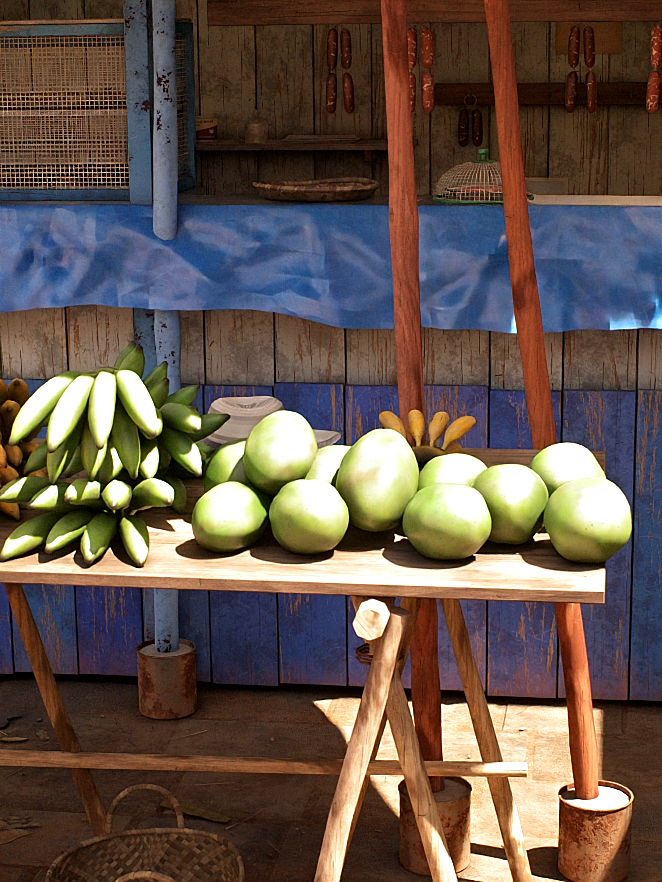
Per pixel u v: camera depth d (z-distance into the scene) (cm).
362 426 462.0
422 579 270.6
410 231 352.7
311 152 601.4
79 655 488.0
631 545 458.2
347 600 473.2
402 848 380.2
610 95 577.9
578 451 295.7
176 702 463.9
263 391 464.0
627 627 463.0
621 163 586.7
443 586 267.8
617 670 465.9
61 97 461.6
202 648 482.2
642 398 449.5
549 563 277.8
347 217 438.2
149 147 447.7
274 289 440.6
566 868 374.3
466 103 585.5
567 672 368.5
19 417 279.7
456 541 273.3
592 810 367.6
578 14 449.6
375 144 574.6
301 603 475.0
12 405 321.8
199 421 295.1
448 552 274.8
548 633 466.6
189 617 480.9
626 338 449.9
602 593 264.2
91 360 472.1
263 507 286.7
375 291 435.0
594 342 451.3
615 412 451.2
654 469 453.0
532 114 587.8
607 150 592.4
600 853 369.9
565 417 453.4
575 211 430.6
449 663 472.6
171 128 435.7
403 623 270.8
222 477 297.0
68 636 487.5
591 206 431.0
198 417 295.7
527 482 281.5
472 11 453.3
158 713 464.2
